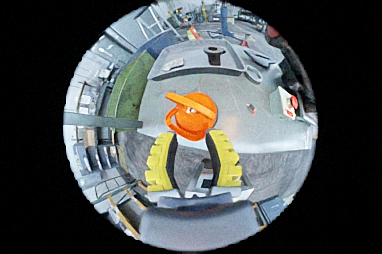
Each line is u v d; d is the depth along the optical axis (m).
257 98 0.159
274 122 0.130
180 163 0.769
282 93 0.061
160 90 0.255
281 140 0.106
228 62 0.184
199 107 0.113
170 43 0.395
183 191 0.740
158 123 0.248
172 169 0.061
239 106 0.180
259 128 0.156
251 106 0.155
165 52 0.248
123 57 0.867
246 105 0.173
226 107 0.191
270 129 0.137
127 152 1.126
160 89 0.256
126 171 1.255
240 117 0.179
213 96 0.202
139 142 0.971
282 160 0.294
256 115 0.161
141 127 0.266
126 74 0.446
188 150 0.752
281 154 0.332
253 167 0.521
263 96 0.148
